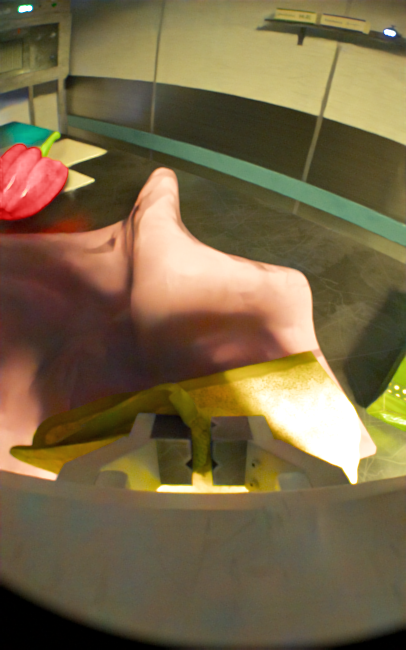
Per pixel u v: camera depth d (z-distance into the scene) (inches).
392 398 7.63
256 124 56.92
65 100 79.00
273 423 7.22
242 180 66.35
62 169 12.91
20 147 11.60
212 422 3.62
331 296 11.89
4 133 21.49
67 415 6.70
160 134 69.81
